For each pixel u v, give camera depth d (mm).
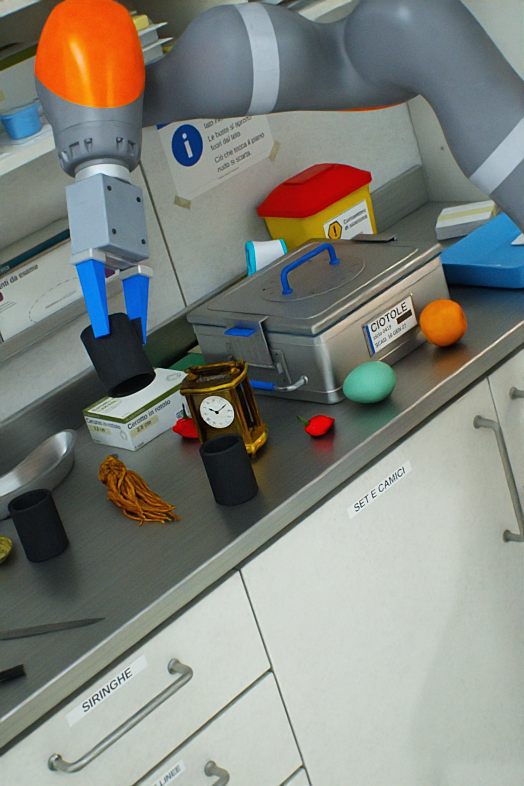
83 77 1839
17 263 2348
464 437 2354
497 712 2470
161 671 1979
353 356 2332
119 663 1932
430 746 2363
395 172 3016
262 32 1904
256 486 2134
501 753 2487
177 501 2182
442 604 2353
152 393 2416
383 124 2981
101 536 2151
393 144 3005
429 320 2370
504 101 1961
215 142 2694
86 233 1823
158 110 1980
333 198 2676
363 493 2210
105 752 1928
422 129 3024
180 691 2004
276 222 2716
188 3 2442
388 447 2259
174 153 2633
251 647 2085
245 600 2069
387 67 1965
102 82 1841
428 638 2337
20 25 2389
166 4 2477
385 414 2246
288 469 2174
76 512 2243
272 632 2109
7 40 2376
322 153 2876
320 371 2305
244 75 1901
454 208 2909
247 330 2357
